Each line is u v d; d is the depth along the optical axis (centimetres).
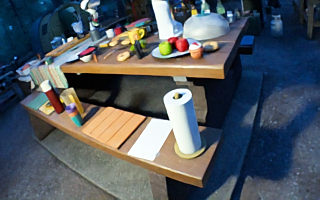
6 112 341.8
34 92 212.6
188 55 98.3
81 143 183.1
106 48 157.6
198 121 128.2
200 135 88.9
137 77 285.4
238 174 117.2
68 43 250.6
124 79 291.2
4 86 359.4
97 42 192.9
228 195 105.4
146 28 154.3
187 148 79.1
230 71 186.3
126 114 118.1
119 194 123.7
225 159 130.3
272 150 133.2
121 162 151.1
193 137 76.4
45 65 182.1
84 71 137.2
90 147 175.1
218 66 81.9
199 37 120.1
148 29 161.7
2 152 213.2
